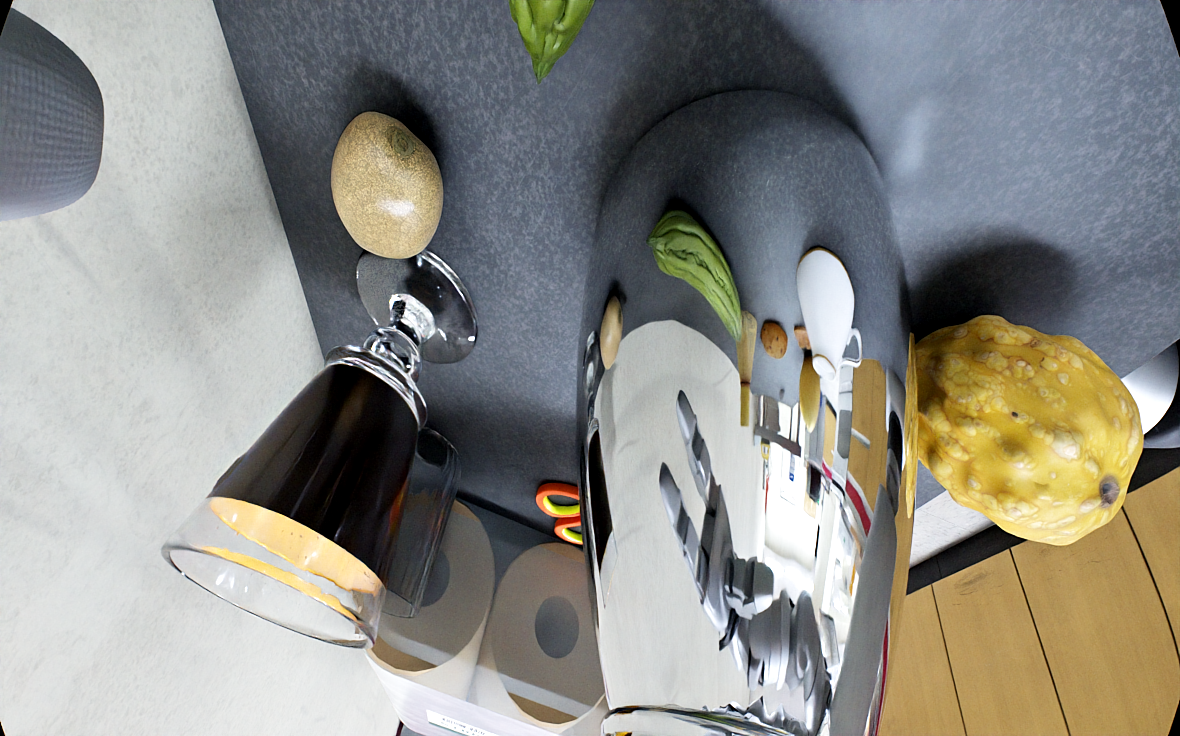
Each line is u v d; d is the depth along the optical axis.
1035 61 0.143
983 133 0.158
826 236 0.126
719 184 0.138
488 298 0.261
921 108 0.157
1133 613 1.125
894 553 0.108
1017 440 0.162
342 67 0.193
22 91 0.055
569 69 0.174
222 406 0.263
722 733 0.091
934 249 0.187
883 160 0.170
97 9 0.160
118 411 0.202
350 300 0.289
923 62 0.149
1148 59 0.136
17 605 0.178
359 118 0.182
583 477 0.142
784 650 0.095
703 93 0.169
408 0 0.171
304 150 0.225
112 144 0.175
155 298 0.207
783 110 0.152
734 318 0.117
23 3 0.136
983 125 0.156
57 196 0.064
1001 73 0.147
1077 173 0.159
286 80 0.203
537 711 0.372
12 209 0.058
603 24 0.162
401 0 0.172
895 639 0.109
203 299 0.233
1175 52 0.132
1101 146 0.153
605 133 0.187
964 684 1.487
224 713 0.341
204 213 0.221
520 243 0.232
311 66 0.196
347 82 0.197
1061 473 0.158
